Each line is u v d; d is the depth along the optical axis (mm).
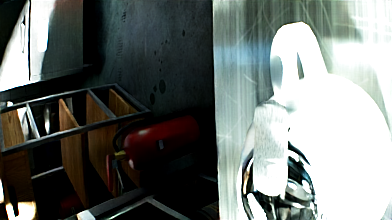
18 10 1367
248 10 241
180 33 1303
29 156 1651
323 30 203
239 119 269
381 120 166
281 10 221
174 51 1351
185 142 1207
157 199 981
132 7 1544
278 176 136
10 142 934
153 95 1524
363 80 191
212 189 1125
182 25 1286
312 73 182
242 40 251
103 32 1850
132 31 1576
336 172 135
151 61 1489
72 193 2177
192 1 1219
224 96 276
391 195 191
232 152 282
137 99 1644
